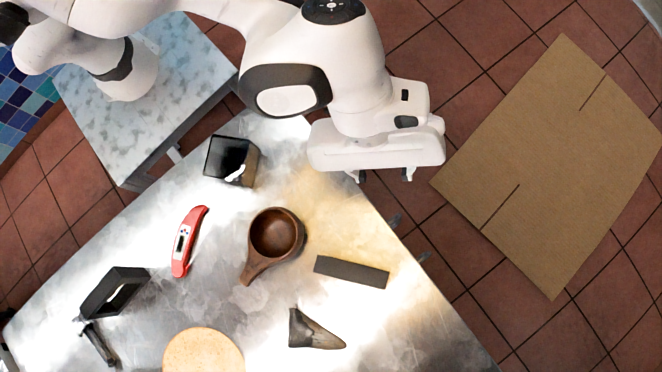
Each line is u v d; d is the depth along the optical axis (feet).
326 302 2.877
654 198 5.451
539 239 5.558
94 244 3.120
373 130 1.998
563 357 5.308
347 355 2.811
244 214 3.024
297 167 3.032
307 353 2.840
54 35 2.442
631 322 5.239
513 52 5.999
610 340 5.248
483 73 6.002
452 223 5.753
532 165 5.715
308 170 3.020
